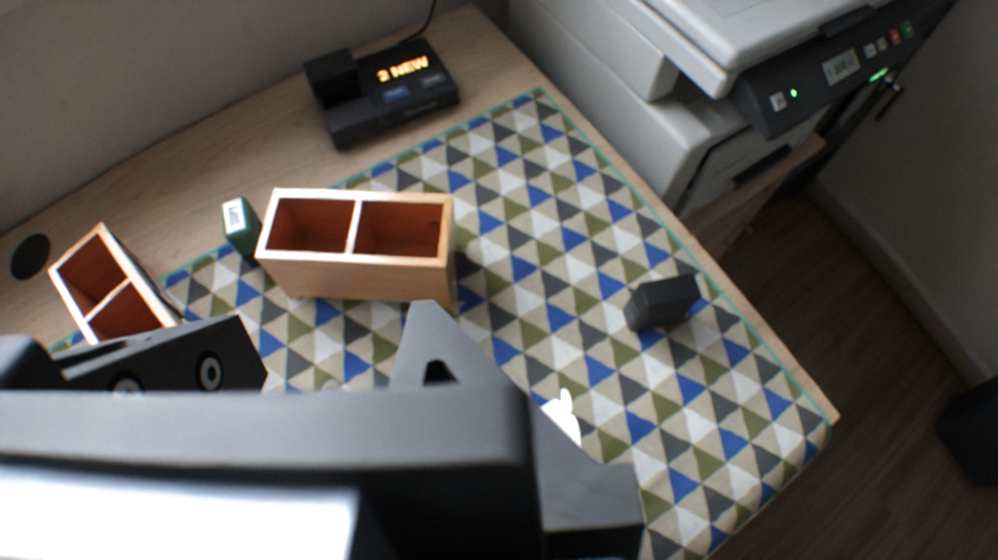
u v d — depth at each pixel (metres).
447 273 0.473
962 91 0.967
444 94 0.636
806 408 0.502
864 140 1.274
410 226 0.522
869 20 0.558
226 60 0.620
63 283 0.430
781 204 1.521
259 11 0.594
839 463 1.181
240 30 0.599
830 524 1.114
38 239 0.560
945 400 1.254
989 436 1.037
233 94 0.668
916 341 1.333
